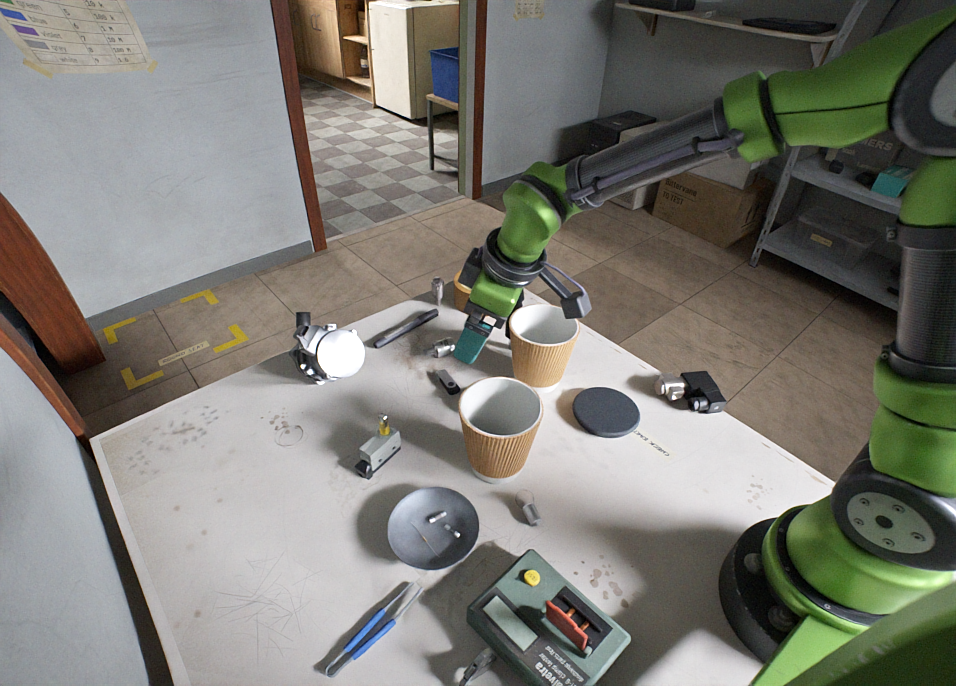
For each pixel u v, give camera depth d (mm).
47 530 444
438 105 4177
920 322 334
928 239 310
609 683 490
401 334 883
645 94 3123
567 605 517
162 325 2075
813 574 452
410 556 571
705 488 671
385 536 606
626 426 728
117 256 1955
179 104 1833
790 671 420
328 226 2758
